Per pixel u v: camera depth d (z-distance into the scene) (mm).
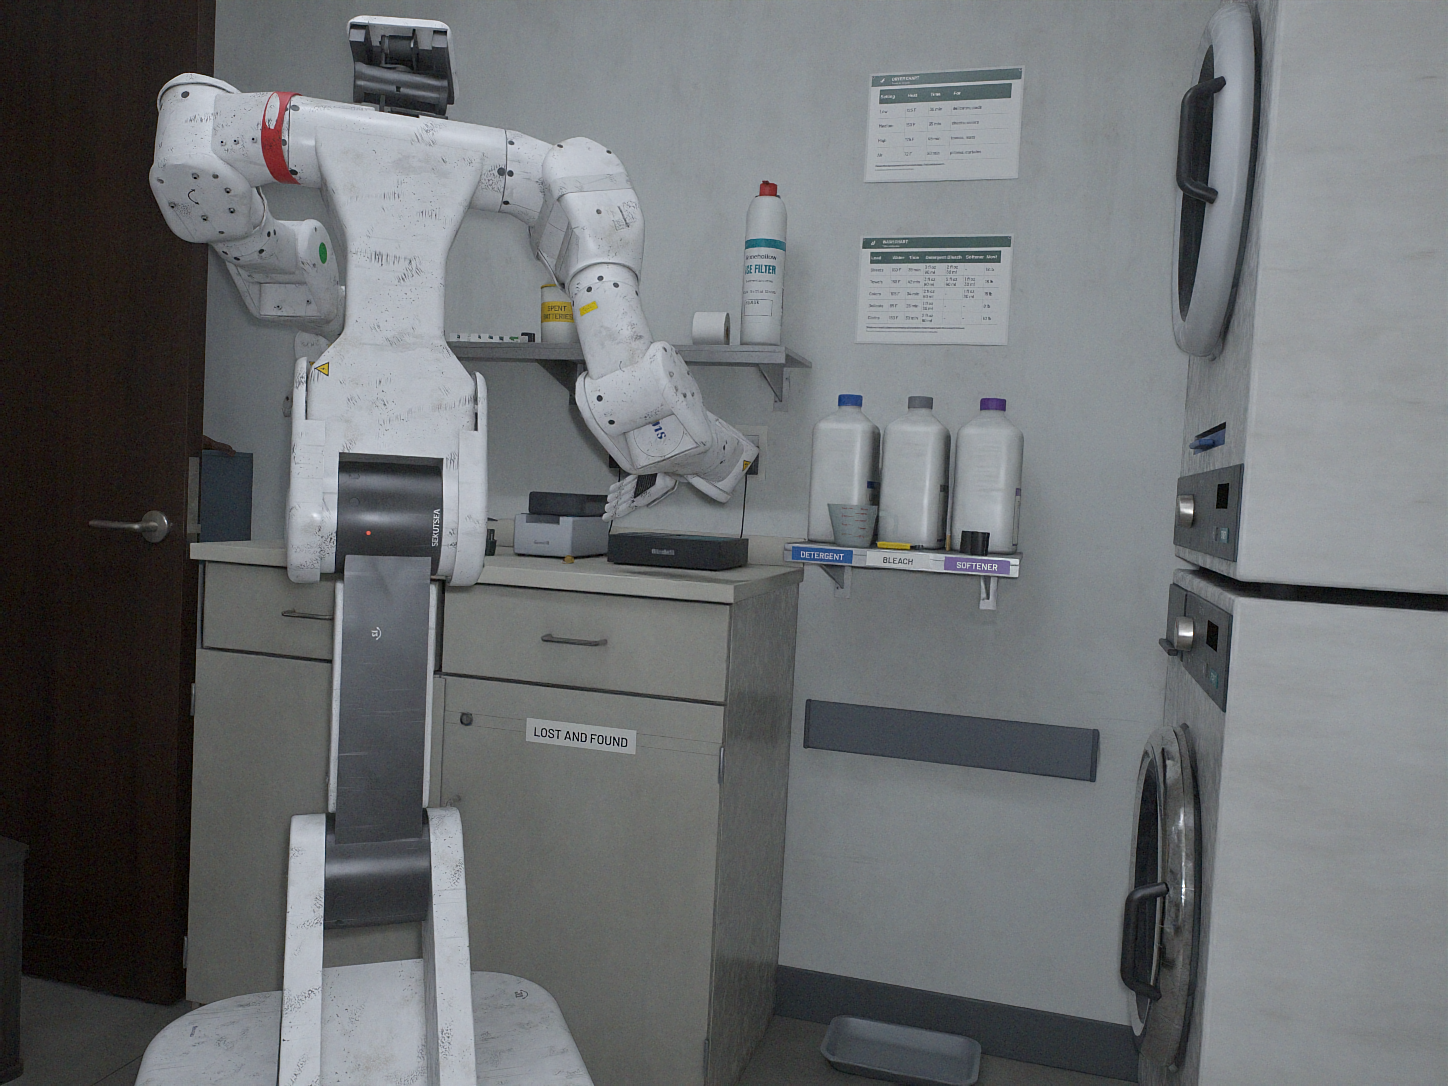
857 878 2245
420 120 1325
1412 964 1321
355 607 1262
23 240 2226
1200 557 1684
